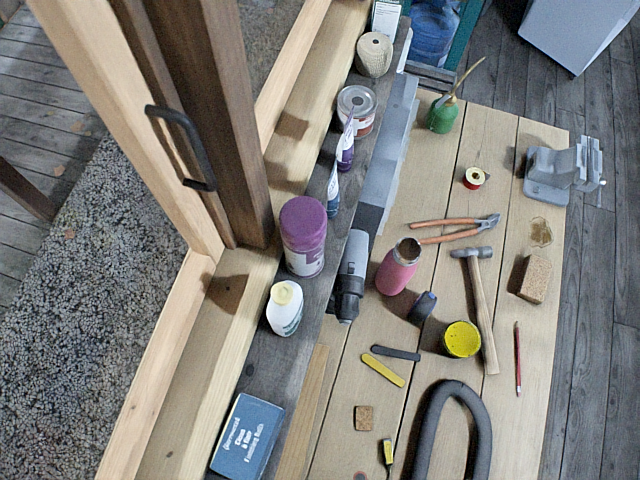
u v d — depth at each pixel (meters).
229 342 0.607
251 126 0.419
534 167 1.093
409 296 1.004
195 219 0.512
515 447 0.878
